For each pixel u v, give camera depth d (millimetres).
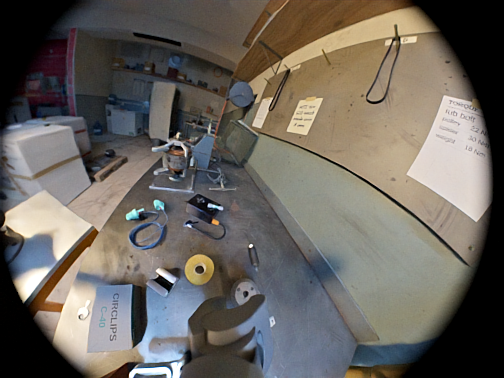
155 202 266
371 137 184
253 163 854
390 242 125
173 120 2519
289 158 509
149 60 1577
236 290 173
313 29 227
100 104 1363
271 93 682
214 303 92
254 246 280
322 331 107
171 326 82
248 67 873
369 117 181
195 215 306
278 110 595
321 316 142
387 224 142
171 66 1975
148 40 883
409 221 95
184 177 440
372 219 180
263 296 108
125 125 2053
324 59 273
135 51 1202
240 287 181
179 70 2148
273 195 546
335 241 263
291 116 491
